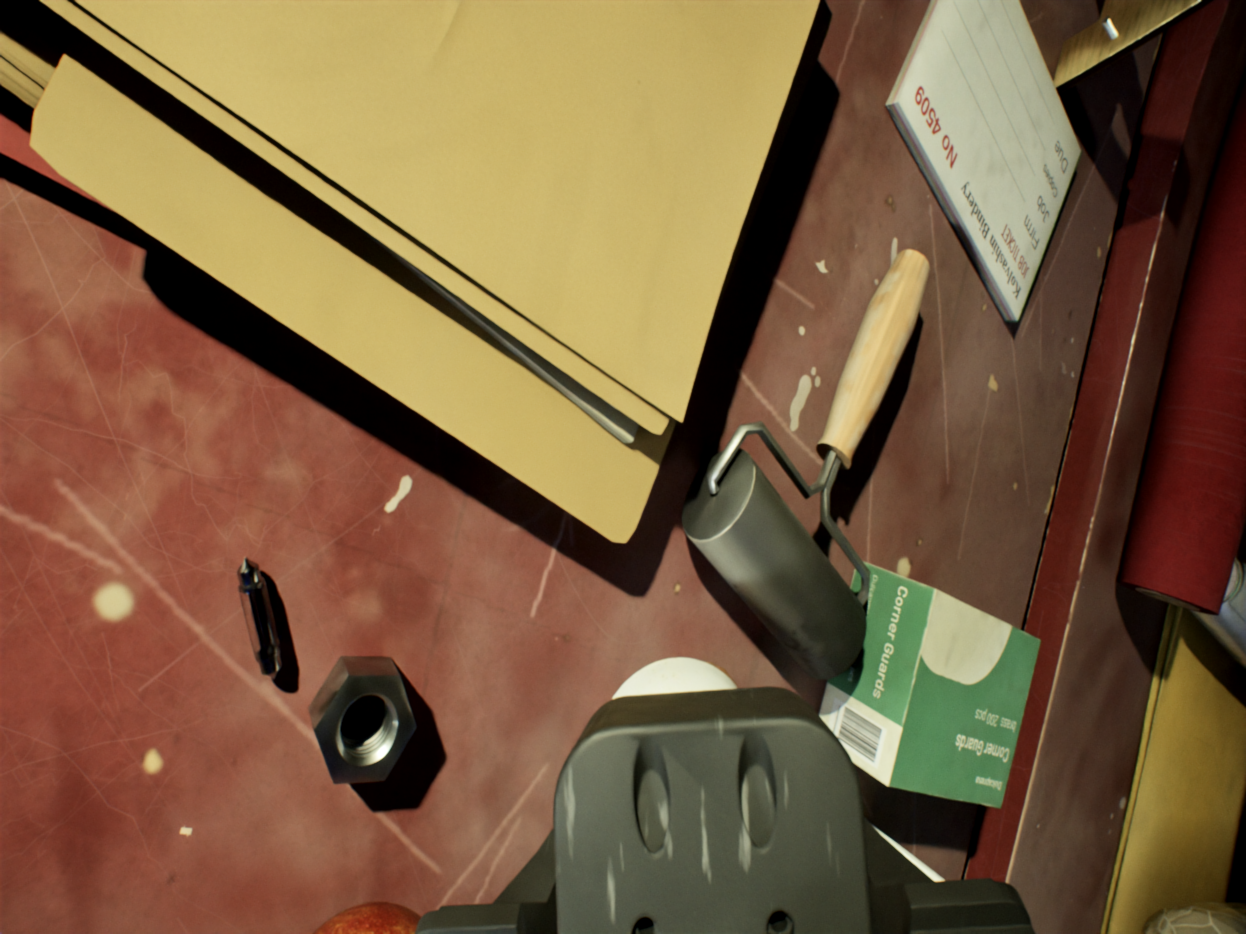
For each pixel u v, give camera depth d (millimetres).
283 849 250
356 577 253
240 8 189
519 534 284
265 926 250
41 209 197
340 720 241
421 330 232
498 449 250
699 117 269
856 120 354
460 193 226
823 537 376
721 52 270
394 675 247
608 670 314
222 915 242
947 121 378
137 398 214
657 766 108
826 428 345
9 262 196
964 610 363
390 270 225
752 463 302
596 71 246
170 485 221
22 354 199
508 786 294
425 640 269
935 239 396
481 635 280
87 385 207
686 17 261
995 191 406
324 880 259
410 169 217
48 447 204
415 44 214
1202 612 491
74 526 209
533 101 236
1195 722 609
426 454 261
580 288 251
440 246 222
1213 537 461
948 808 466
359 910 245
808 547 319
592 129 248
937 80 370
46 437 203
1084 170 467
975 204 398
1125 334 493
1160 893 608
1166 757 585
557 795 107
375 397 249
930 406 410
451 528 269
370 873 268
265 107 193
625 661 318
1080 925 545
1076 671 496
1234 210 480
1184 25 508
